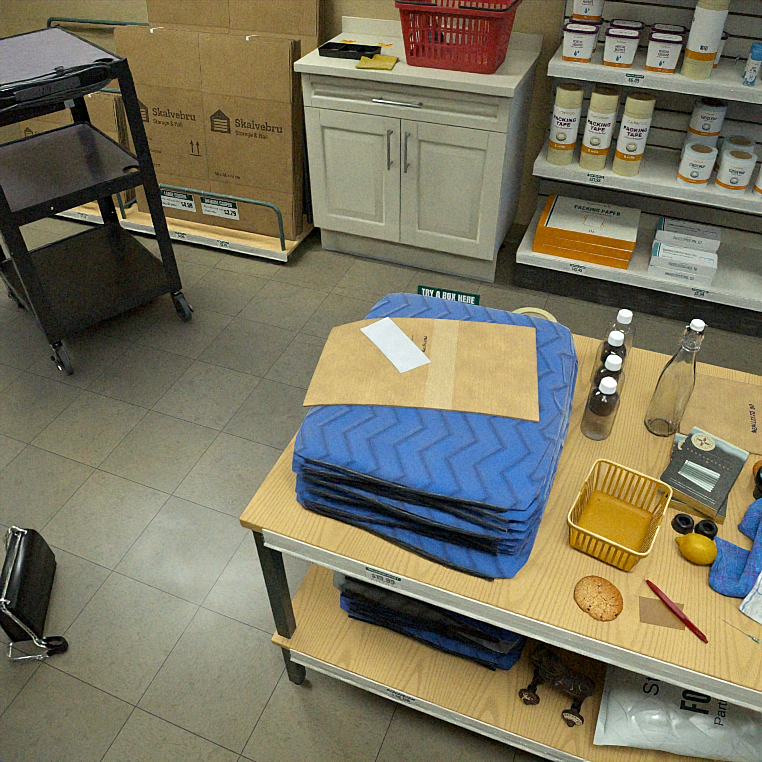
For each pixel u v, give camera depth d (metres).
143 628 1.815
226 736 1.603
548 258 2.824
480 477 1.070
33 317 2.578
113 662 1.742
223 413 2.436
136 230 3.370
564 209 2.867
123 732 1.608
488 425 1.147
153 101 3.069
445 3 2.727
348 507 1.184
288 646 1.506
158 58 2.949
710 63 2.258
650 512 1.191
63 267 2.827
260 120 2.922
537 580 1.107
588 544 1.109
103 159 2.504
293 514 1.214
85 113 2.774
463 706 1.401
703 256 2.655
